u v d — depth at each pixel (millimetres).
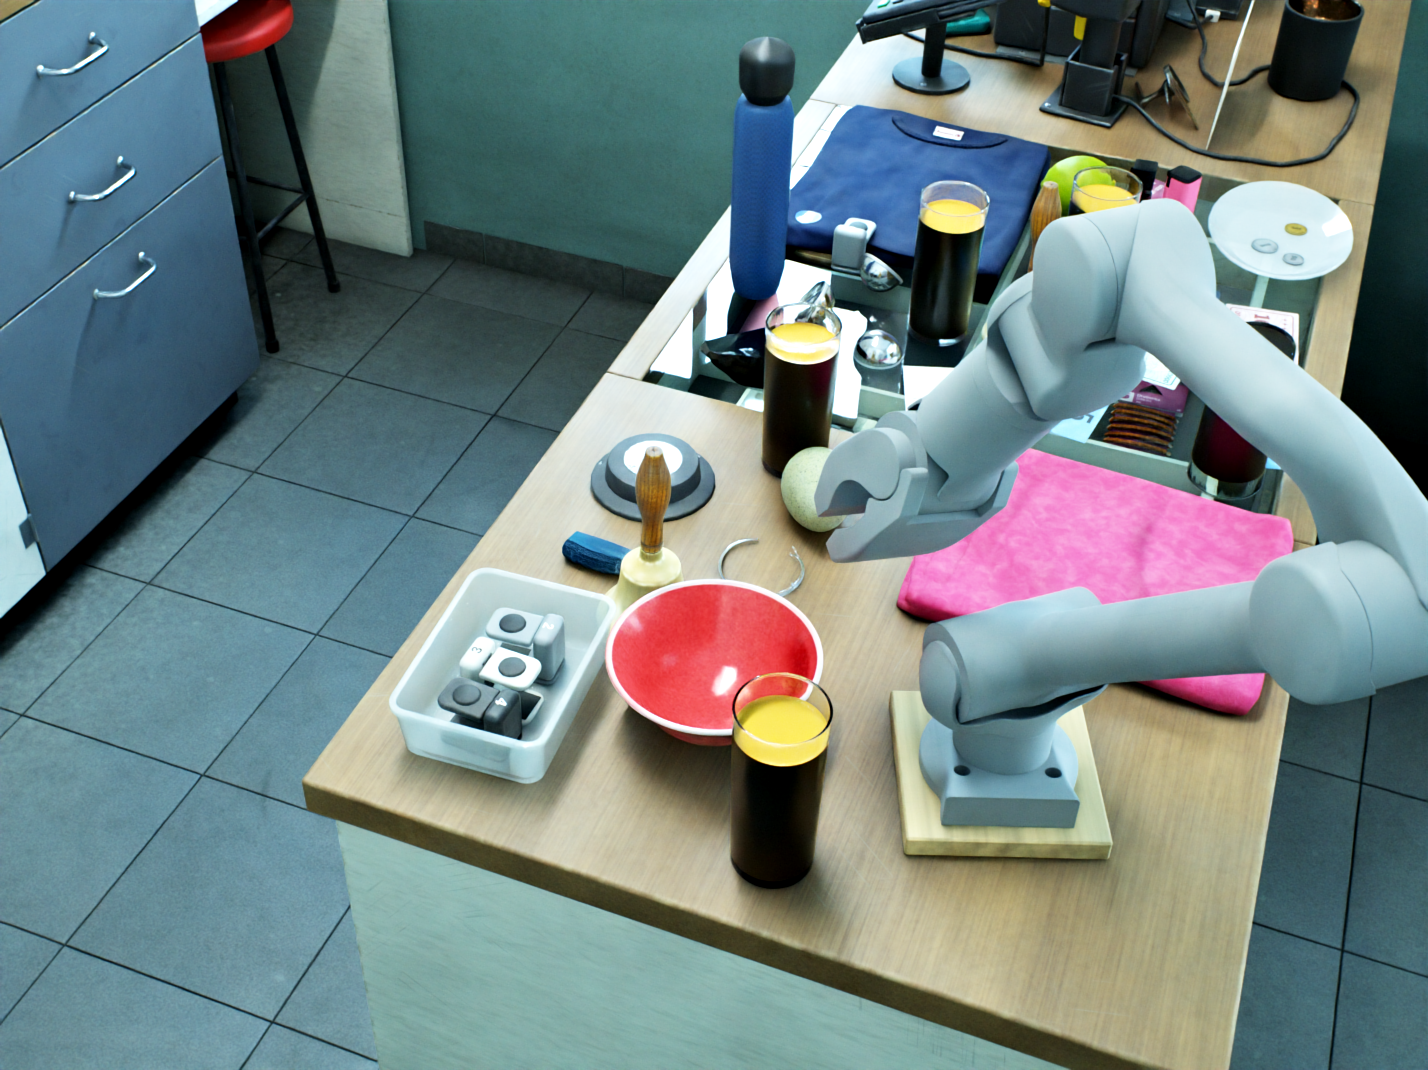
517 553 1342
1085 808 1133
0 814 2305
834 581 1325
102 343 2518
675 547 1351
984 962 1059
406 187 3320
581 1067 1261
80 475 2547
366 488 2848
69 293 2421
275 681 2504
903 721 1189
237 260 2798
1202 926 1084
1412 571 731
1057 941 1073
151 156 2519
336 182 3356
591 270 3297
